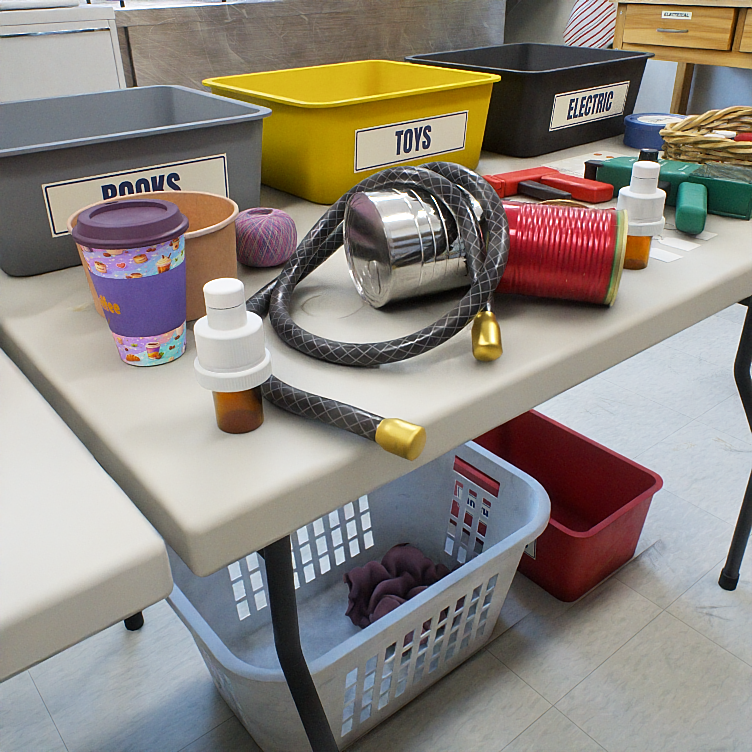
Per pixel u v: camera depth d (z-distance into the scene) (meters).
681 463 1.719
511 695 1.189
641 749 1.105
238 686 0.999
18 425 0.525
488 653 1.261
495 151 1.214
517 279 0.660
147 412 0.538
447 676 1.222
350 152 0.953
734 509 1.575
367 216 0.660
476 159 1.108
